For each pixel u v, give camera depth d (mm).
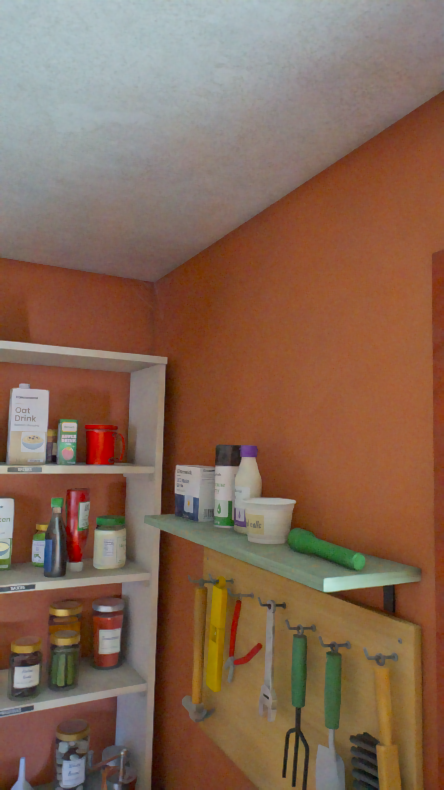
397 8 679
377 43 738
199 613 1281
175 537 1571
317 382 1048
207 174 1104
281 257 1185
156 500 1543
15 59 787
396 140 908
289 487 1105
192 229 1388
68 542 1493
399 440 860
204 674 1328
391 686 819
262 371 1222
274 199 1208
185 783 1418
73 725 1573
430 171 841
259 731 1111
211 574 1330
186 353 1587
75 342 1722
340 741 906
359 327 956
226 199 1214
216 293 1444
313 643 981
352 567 774
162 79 821
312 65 783
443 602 751
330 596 950
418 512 818
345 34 723
